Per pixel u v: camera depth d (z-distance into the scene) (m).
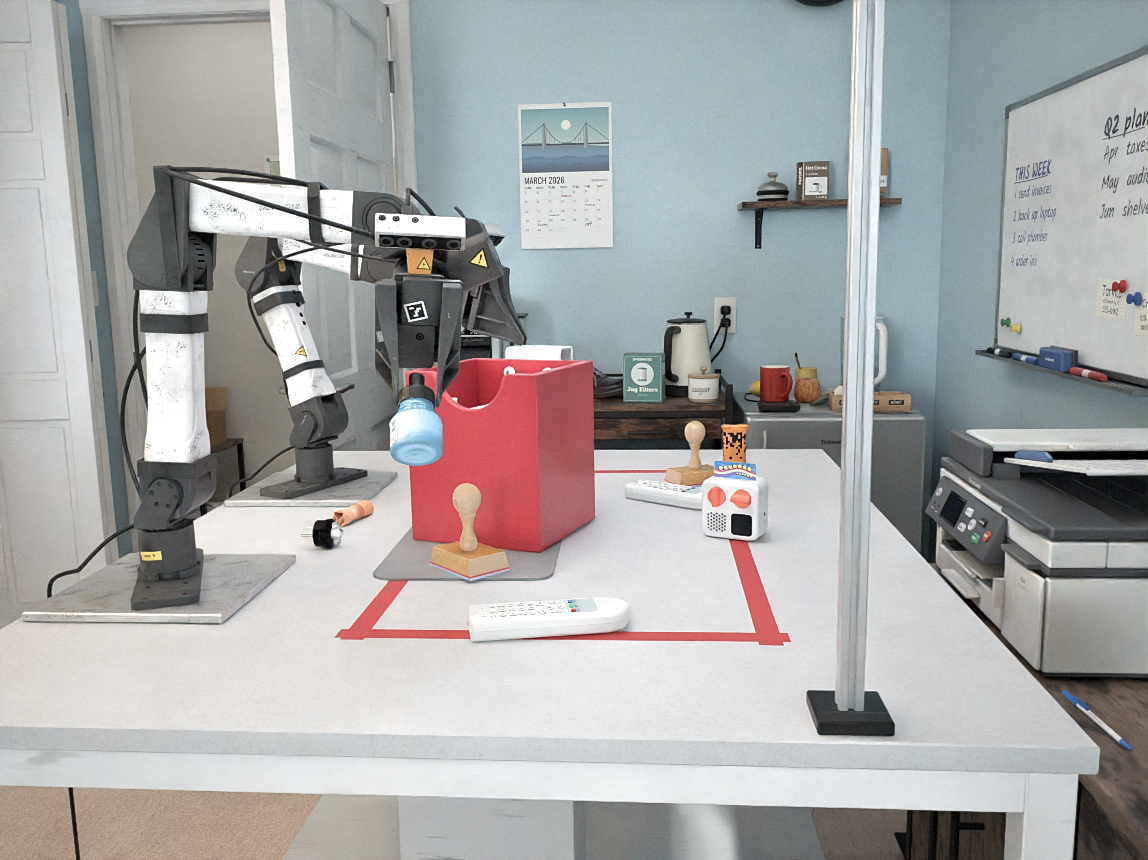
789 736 0.779
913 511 2.630
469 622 0.996
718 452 1.957
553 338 3.152
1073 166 2.055
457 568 1.190
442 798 1.360
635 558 1.260
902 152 2.981
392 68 3.042
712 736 0.782
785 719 0.809
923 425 2.592
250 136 4.508
